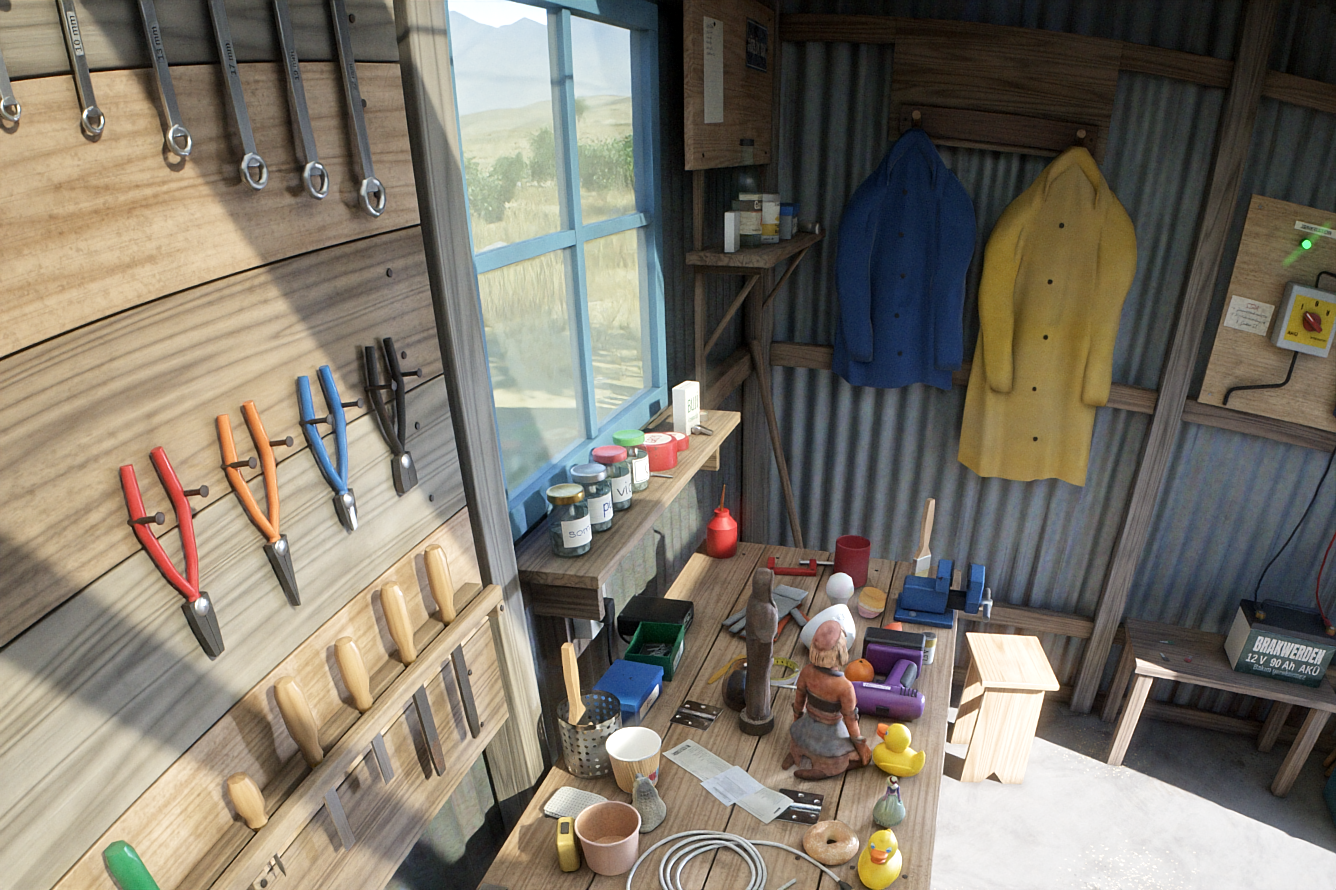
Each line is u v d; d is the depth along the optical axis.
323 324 0.704
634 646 1.640
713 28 1.415
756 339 2.341
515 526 1.243
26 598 0.488
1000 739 2.685
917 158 1.934
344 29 0.574
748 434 2.661
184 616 0.638
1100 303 2.095
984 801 2.750
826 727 1.366
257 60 0.515
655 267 1.536
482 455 1.041
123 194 0.456
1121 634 2.899
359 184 0.672
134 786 0.622
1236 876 2.540
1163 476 2.450
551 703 1.660
